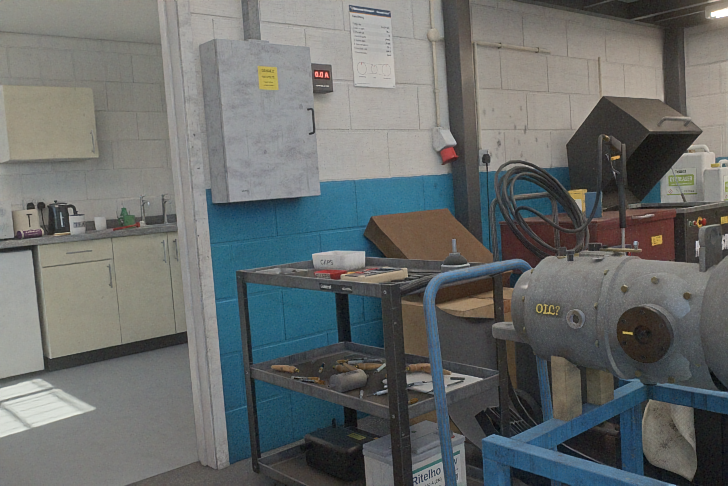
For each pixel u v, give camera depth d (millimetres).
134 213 5564
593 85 4567
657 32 5109
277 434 3009
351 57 3241
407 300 3204
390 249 3168
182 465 2883
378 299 3374
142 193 5608
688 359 1292
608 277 1421
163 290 5123
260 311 2944
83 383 4319
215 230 2801
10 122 4685
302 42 3062
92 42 5327
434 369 1635
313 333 3130
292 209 3042
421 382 2130
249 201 2901
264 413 2966
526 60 4100
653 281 1331
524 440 1417
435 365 1633
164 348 5177
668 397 1693
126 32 5211
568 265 1534
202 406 2843
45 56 5108
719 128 5034
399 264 2422
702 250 1309
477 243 3413
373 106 3334
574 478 1279
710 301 1227
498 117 3940
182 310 5223
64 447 3192
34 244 4516
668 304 1306
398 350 1827
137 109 5567
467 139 3577
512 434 2412
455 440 2133
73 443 3238
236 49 2694
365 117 3303
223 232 2825
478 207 3641
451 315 2617
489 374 2165
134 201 5563
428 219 3424
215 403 2799
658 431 2368
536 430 1468
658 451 2368
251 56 2738
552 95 4272
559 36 4311
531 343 1569
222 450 2823
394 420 1846
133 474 2822
